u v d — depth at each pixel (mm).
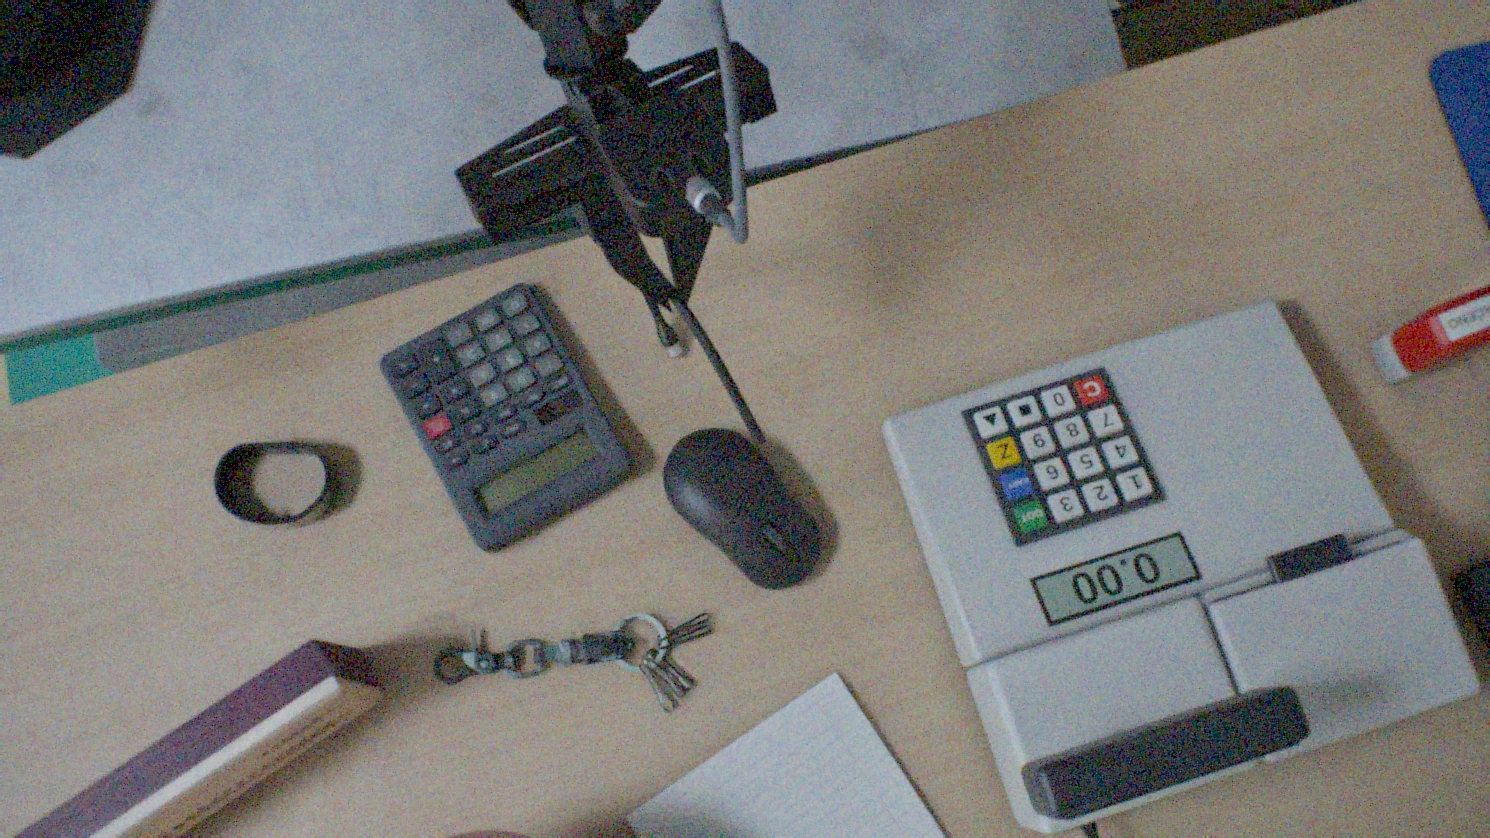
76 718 857
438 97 1046
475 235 1036
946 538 832
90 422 891
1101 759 675
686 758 855
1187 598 795
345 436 890
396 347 902
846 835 841
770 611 872
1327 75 942
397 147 1039
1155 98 938
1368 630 783
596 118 626
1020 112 935
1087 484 833
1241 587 799
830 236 918
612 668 864
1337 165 930
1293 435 844
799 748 850
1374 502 825
